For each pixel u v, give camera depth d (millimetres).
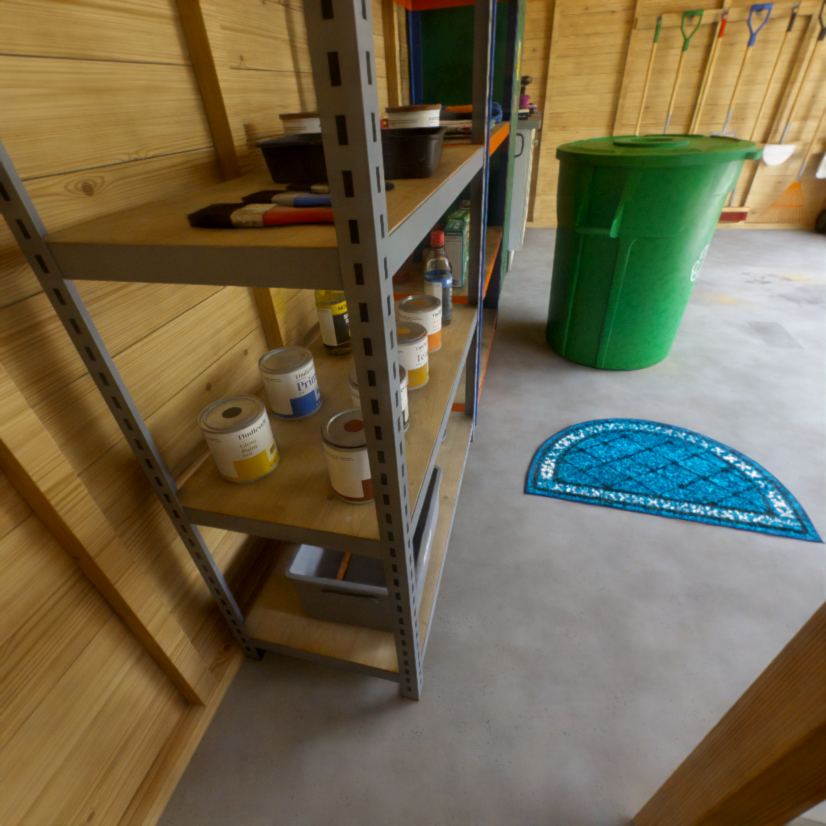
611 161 1525
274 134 1023
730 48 3153
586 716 906
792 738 404
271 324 1042
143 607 723
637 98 3432
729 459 1484
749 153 1485
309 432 875
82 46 583
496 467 1518
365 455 657
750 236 3528
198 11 718
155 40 690
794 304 2457
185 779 855
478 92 1054
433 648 1033
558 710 917
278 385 861
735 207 3580
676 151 1466
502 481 1462
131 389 711
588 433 1633
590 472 1467
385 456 542
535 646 1025
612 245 1690
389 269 435
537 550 1237
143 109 682
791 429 1600
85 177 604
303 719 928
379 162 378
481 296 1407
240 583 1071
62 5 555
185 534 773
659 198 1534
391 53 1649
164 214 574
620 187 1561
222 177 868
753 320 2323
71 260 487
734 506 1322
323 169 714
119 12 628
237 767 867
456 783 829
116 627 729
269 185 733
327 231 454
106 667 718
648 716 901
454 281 1465
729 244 3388
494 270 2257
